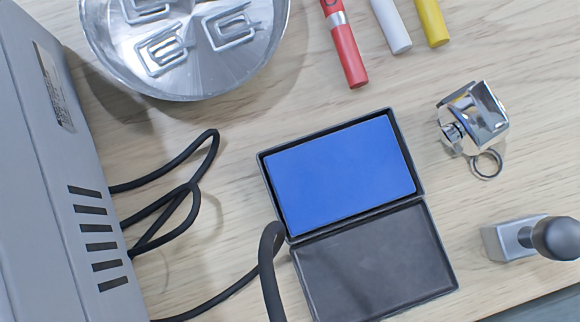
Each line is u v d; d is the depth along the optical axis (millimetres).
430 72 404
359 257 380
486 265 385
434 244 383
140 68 384
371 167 378
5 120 249
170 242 380
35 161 266
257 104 396
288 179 375
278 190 373
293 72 400
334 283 377
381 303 376
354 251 380
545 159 398
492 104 344
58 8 400
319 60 402
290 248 373
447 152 396
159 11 390
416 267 380
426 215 385
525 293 384
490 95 344
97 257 304
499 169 391
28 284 216
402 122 398
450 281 380
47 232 250
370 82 401
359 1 410
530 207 392
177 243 380
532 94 404
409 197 385
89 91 393
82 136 356
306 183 375
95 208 329
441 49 407
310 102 397
